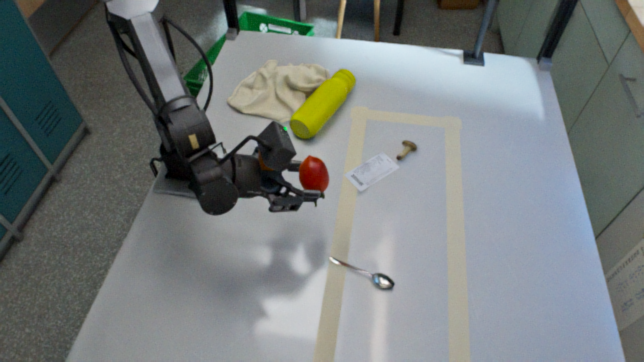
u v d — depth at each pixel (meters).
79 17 2.675
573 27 1.478
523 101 1.157
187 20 2.687
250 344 0.760
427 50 1.300
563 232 0.901
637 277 0.968
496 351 0.750
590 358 0.740
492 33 2.592
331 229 0.908
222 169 0.669
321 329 0.776
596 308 0.797
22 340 1.454
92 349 0.753
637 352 0.936
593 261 0.858
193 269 0.851
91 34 2.601
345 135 1.078
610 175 1.157
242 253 0.873
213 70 1.242
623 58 1.152
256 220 0.922
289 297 0.815
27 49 1.622
